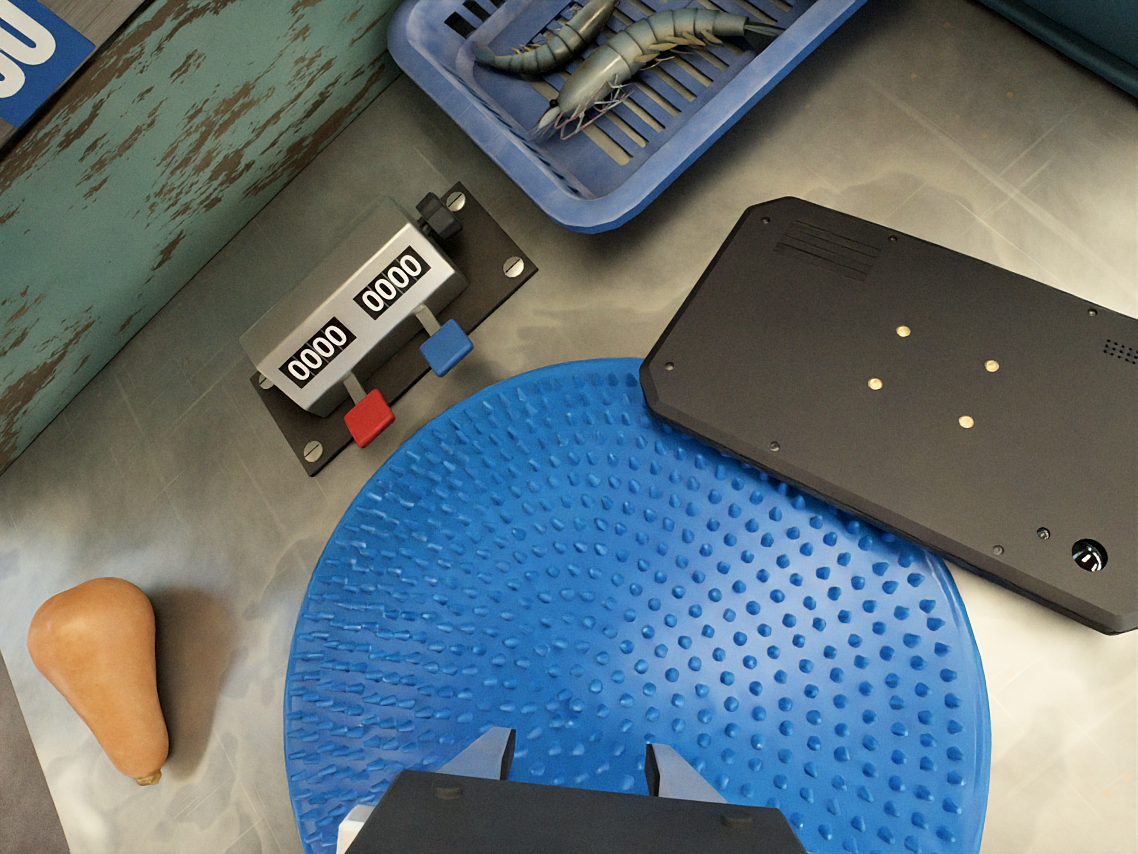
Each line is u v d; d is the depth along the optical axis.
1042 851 0.306
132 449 0.526
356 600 0.394
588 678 0.329
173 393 0.525
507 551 0.361
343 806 0.369
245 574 0.469
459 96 0.438
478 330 0.456
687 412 0.338
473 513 0.377
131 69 0.418
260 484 0.482
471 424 0.403
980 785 0.293
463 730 0.344
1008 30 0.392
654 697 0.319
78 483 0.536
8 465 0.565
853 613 0.315
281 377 0.445
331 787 0.376
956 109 0.392
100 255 0.490
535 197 0.405
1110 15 0.345
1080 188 0.362
